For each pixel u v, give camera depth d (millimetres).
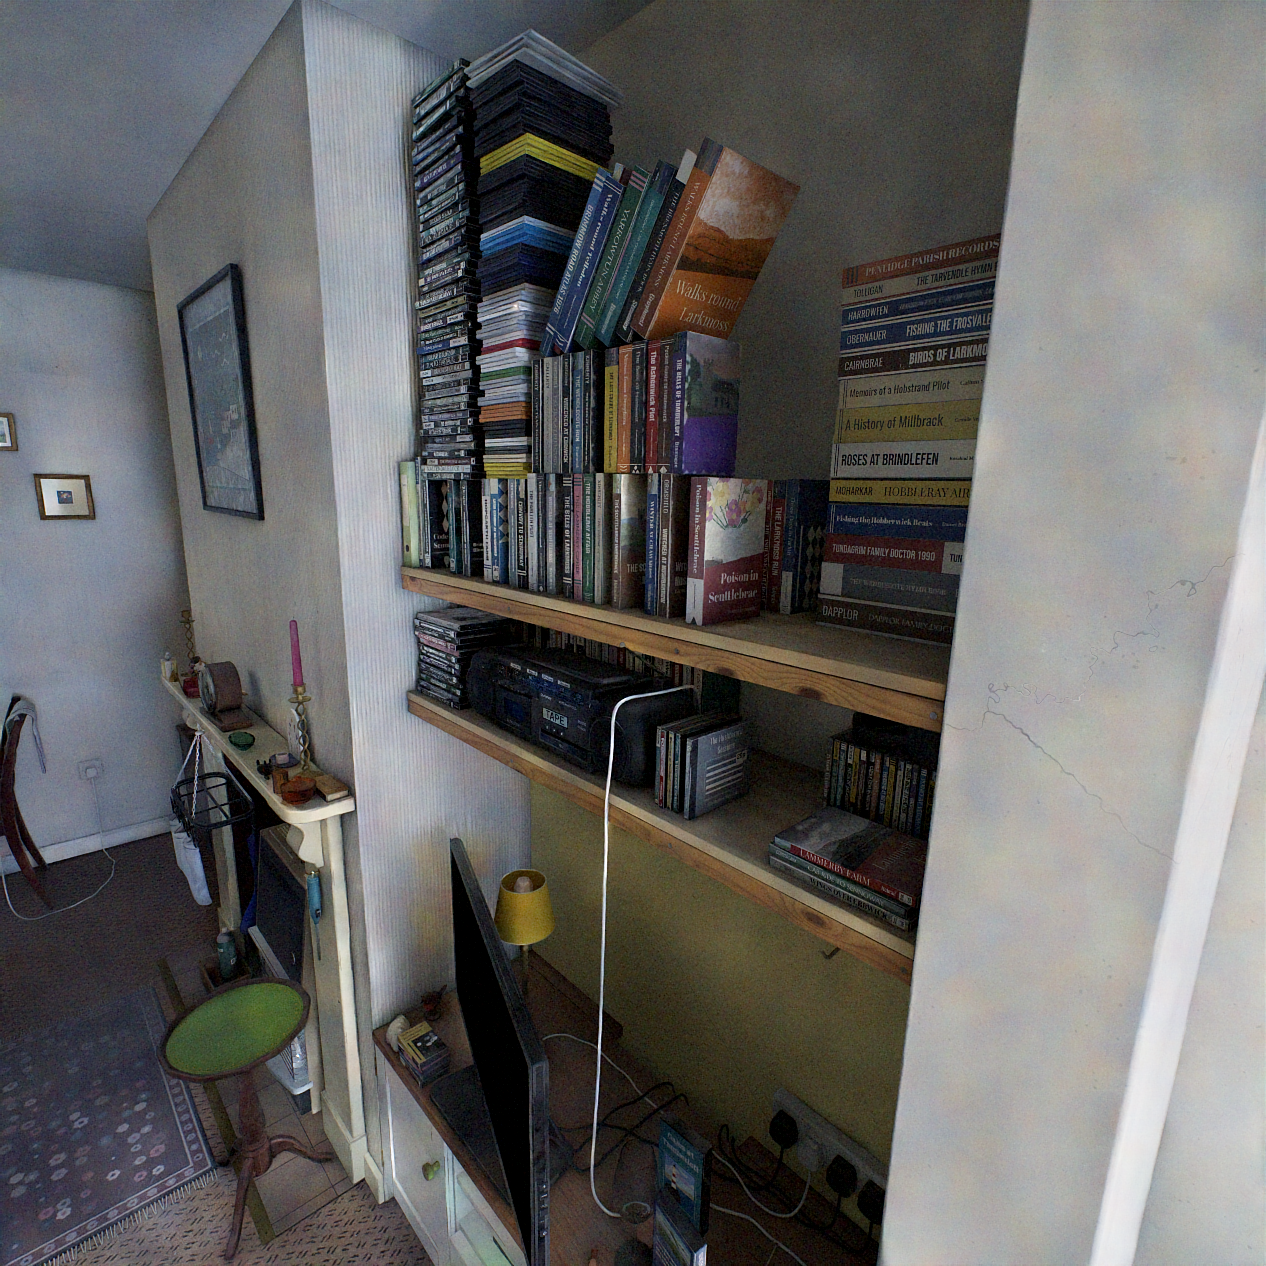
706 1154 1209
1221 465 503
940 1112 737
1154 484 533
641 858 1605
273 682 1960
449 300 1316
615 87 1199
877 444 877
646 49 1286
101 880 3254
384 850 1653
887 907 780
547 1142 1062
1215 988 836
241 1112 1761
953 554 828
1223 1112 846
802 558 1045
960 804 678
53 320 3077
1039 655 609
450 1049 1657
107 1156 1925
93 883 3228
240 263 1695
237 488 1946
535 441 1176
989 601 633
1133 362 533
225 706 2009
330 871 1684
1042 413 583
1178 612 533
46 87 1577
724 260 944
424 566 1527
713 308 993
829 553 949
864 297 864
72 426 3182
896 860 836
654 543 992
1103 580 566
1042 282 570
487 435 1293
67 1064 2224
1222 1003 832
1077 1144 638
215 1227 1755
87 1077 2177
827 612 959
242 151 1582
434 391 1384
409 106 1407
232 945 2589
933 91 936
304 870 1963
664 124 1278
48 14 1327
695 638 922
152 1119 2040
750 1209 1302
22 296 2998
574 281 1047
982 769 658
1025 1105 669
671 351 931
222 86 1560
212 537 2265
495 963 1234
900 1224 793
